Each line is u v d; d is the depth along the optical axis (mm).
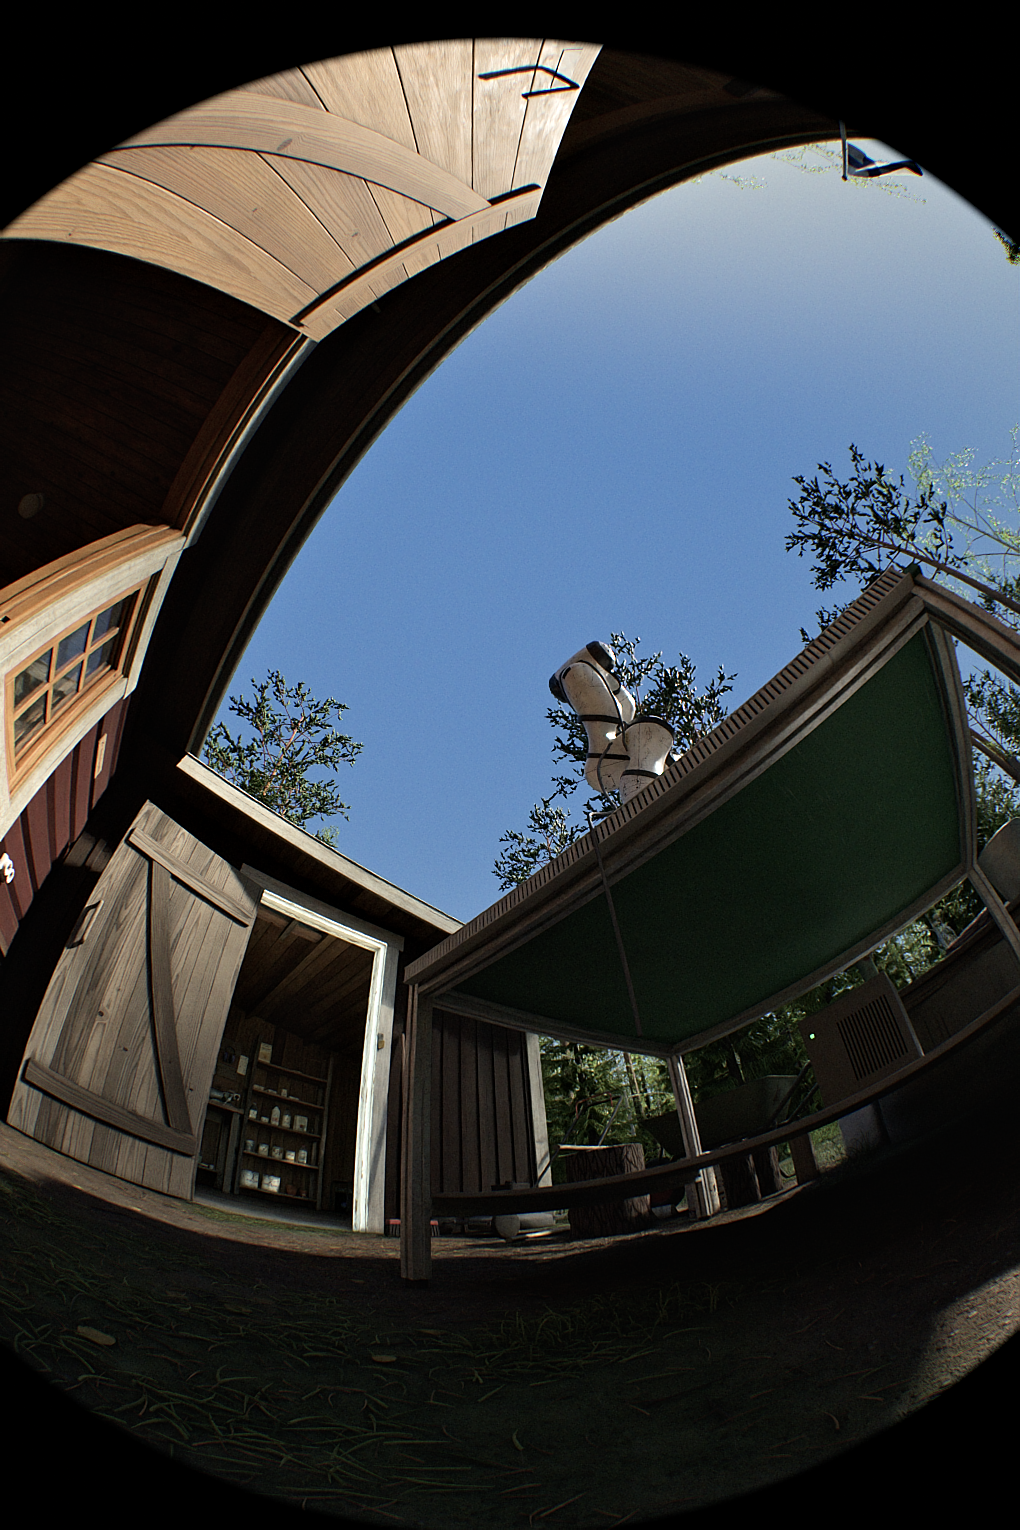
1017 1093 424
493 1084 2899
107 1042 1325
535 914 921
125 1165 1037
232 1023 4262
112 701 1642
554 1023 1362
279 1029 4622
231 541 1924
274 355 1022
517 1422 91
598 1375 159
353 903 3153
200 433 1161
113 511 1448
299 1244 876
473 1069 2889
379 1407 100
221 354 1105
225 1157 2858
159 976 1728
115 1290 136
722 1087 6093
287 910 2781
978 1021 269
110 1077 1243
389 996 2835
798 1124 382
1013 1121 302
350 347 1393
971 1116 579
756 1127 1709
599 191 772
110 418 1135
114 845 2097
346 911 3085
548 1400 123
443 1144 2324
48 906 1588
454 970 1042
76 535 1461
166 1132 1300
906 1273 127
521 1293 518
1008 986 789
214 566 2000
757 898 1020
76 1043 1187
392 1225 1616
